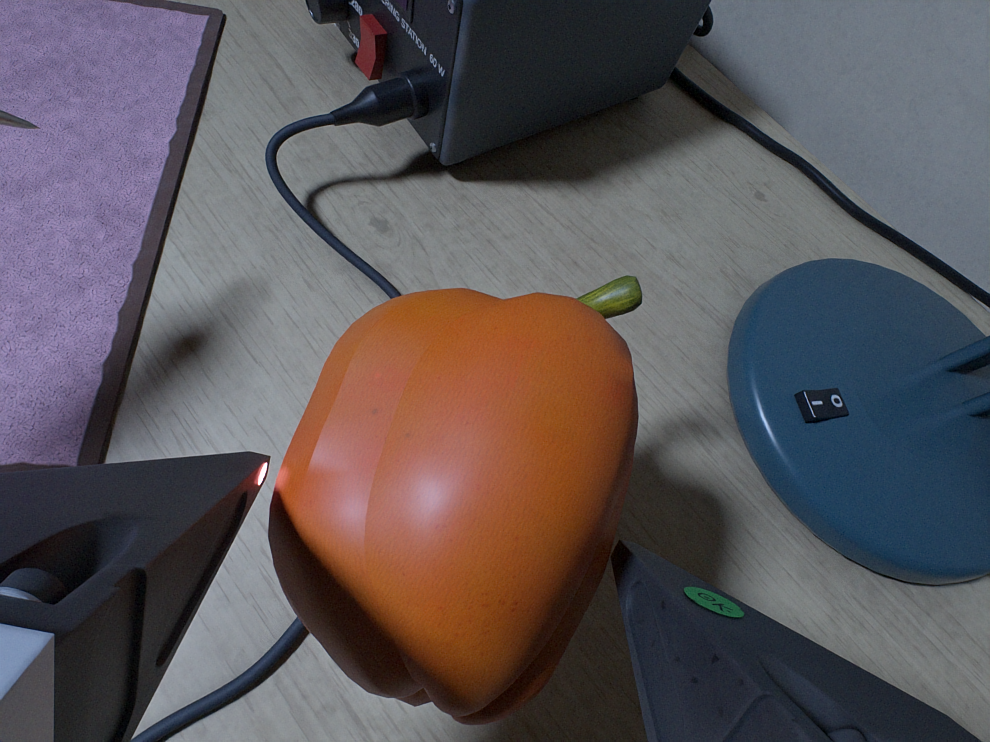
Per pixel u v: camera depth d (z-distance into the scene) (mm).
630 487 217
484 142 255
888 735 66
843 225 307
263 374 207
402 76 230
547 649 102
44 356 192
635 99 316
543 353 97
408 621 86
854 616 214
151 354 202
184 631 80
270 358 210
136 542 62
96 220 217
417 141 270
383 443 94
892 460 219
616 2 227
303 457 96
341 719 168
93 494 70
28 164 222
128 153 233
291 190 244
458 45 202
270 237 232
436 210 255
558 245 260
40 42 248
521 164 277
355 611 88
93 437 185
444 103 225
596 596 198
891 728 68
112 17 262
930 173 311
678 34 273
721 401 242
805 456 217
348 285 230
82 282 206
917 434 226
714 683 78
